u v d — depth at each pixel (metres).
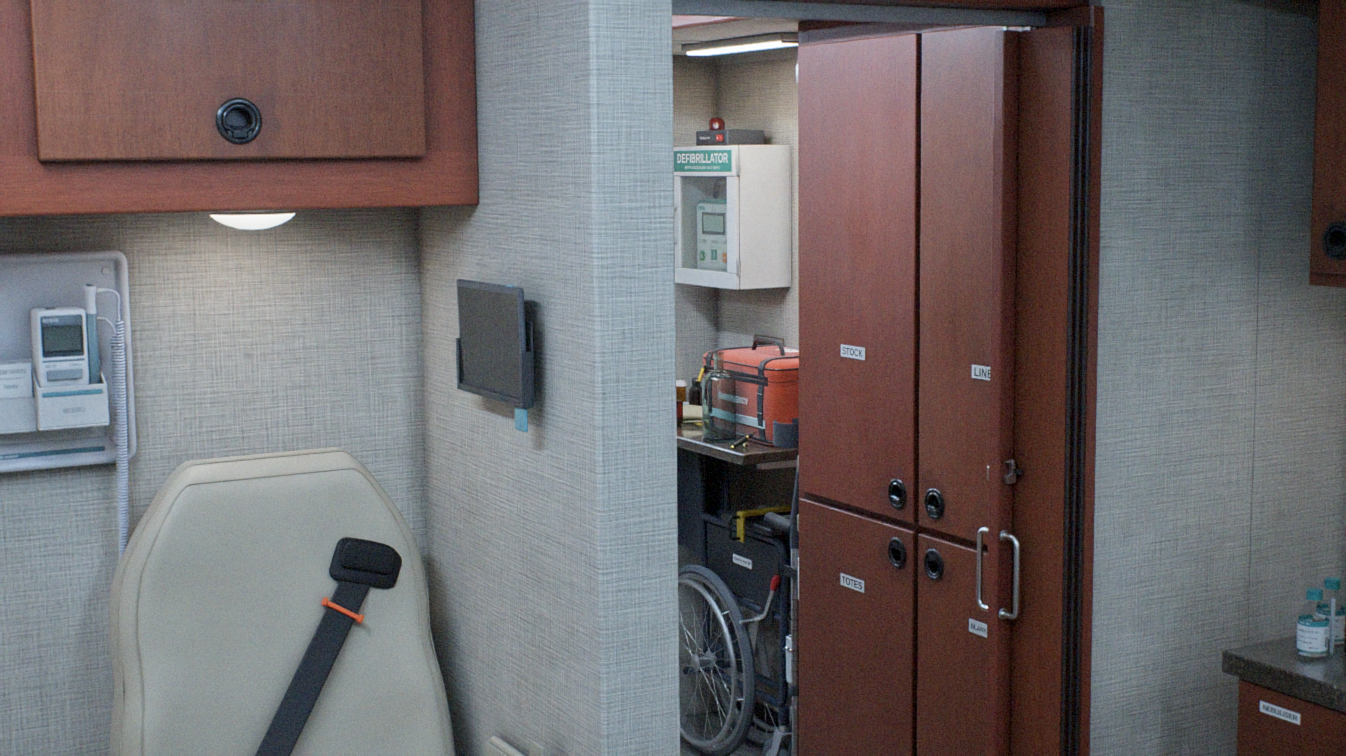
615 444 2.365
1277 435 3.205
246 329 2.760
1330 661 2.923
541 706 2.578
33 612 2.646
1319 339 3.233
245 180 2.472
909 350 3.592
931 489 3.555
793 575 4.120
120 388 2.604
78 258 2.598
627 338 2.357
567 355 2.415
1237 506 3.173
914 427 3.600
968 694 3.501
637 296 2.358
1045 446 2.969
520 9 2.471
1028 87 2.939
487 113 2.599
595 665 2.406
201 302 2.721
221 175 2.455
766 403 4.523
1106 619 3.044
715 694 5.484
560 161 2.391
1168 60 2.980
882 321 3.668
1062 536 2.951
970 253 3.397
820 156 3.827
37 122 2.312
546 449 2.498
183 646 2.583
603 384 2.346
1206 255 3.070
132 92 2.365
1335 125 2.899
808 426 3.944
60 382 2.549
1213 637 3.178
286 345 2.794
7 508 2.612
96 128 2.347
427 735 2.735
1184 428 3.088
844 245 3.770
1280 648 3.002
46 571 2.649
